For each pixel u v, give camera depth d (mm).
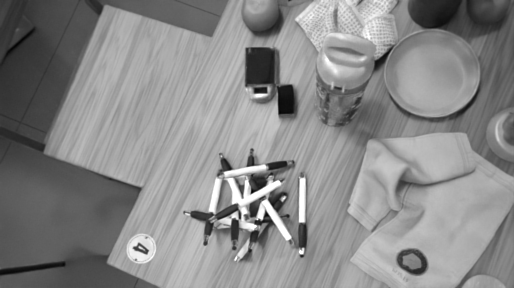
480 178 746
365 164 763
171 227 775
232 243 687
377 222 747
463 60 770
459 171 736
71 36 1662
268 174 759
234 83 806
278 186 724
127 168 1090
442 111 756
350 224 753
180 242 770
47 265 1433
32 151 1607
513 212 737
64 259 1540
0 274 1216
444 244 734
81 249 1541
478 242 731
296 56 805
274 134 786
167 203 782
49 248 1550
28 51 1665
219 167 785
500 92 767
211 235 768
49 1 1689
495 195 734
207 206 776
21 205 1580
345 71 586
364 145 771
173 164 792
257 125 791
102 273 1523
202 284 757
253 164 753
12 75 1656
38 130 1617
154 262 769
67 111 1123
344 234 751
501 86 769
